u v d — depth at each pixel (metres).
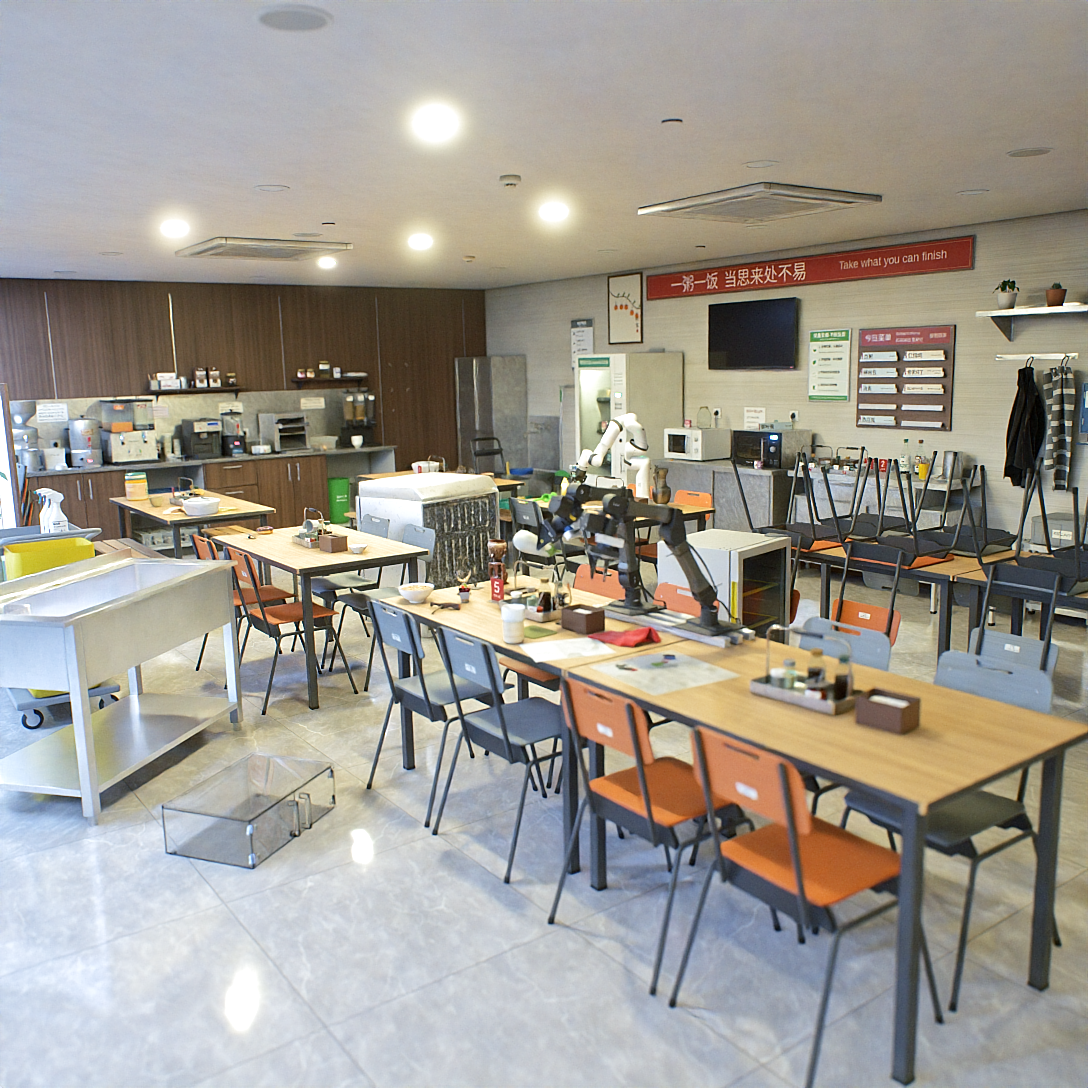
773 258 8.344
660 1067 2.517
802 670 3.195
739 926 3.132
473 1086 2.467
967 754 2.495
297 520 10.207
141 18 2.502
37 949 3.103
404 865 3.568
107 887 3.467
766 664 3.029
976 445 7.096
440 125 3.680
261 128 3.674
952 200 5.837
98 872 3.573
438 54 2.853
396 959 3.004
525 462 11.517
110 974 2.965
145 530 9.777
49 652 3.835
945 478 6.956
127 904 3.353
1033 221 6.586
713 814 2.601
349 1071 2.531
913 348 7.382
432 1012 2.753
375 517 6.258
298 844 3.745
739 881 2.642
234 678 4.886
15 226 5.929
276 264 8.447
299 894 3.389
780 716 2.791
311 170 4.477
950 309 7.130
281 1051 2.611
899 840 3.660
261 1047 2.629
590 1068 2.520
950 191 5.509
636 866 3.520
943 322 7.186
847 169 4.779
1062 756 2.671
